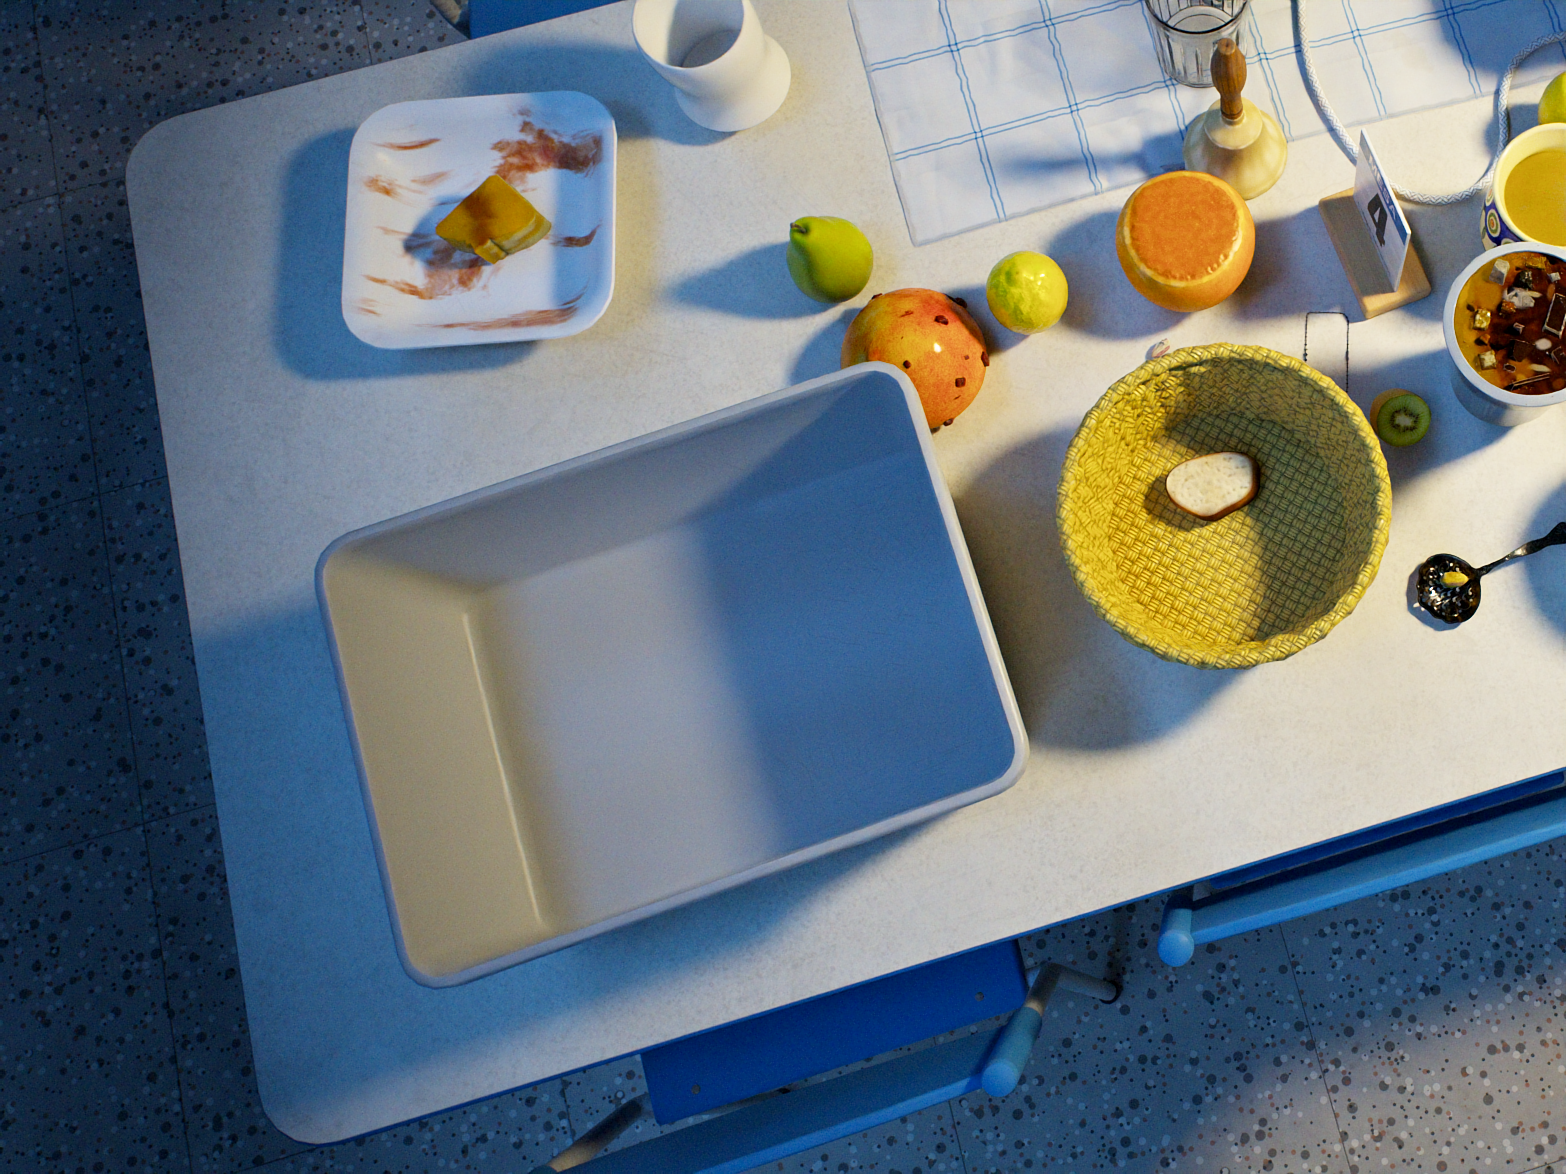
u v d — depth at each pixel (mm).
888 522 1100
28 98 1865
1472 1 1197
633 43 1184
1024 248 1150
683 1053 1271
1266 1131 1618
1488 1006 1647
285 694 1073
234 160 1161
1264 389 1072
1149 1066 1631
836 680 1075
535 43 1184
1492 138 1172
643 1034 1026
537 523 1019
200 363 1126
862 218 1154
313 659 1079
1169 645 991
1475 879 1676
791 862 915
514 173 1152
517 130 1141
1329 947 1659
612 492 1015
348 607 963
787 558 1094
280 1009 1028
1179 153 1164
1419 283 1127
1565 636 1089
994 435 1118
